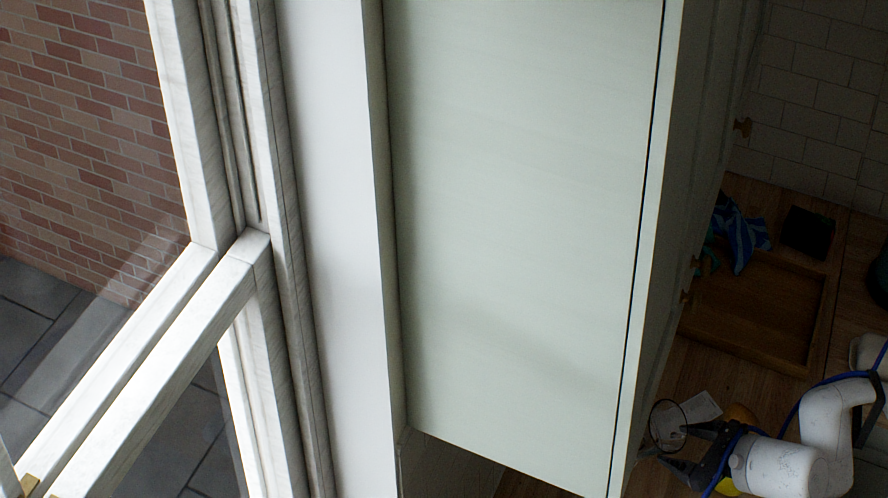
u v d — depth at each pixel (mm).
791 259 2456
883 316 2315
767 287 2380
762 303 2345
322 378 1389
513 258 1171
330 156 1146
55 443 1014
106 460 998
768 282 2391
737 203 2605
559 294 1169
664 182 1035
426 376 1362
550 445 1323
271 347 1279
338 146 1132
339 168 1150
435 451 1582
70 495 970
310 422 1391
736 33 1544
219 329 1147
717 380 2204
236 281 1167
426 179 1166
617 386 1207
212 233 1191
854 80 2392
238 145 1165
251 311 1240
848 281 2398
